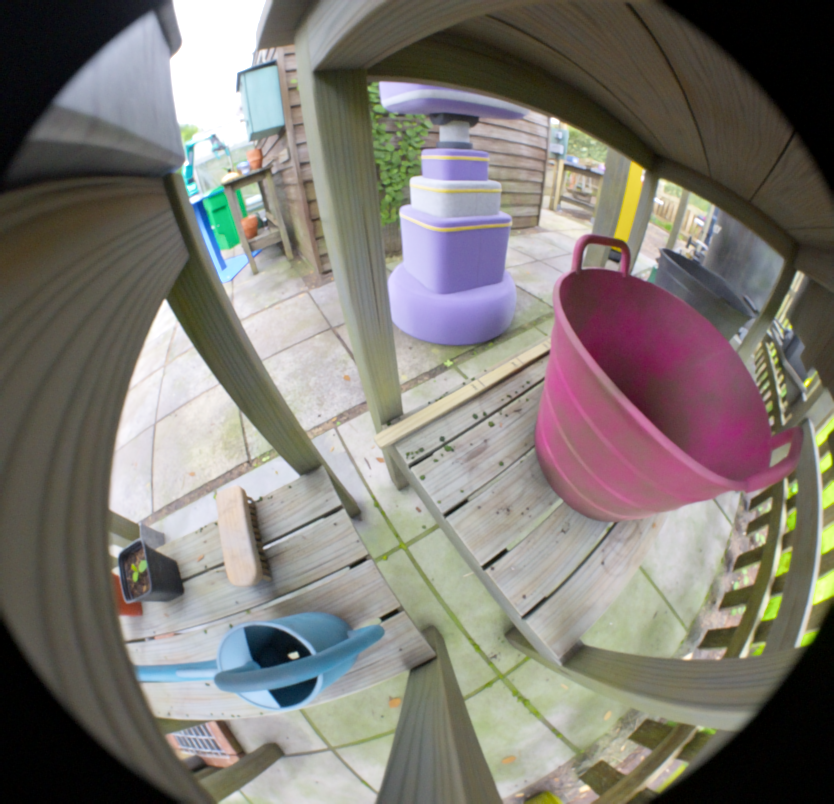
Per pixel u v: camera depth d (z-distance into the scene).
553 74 0.137
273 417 0.291
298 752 0.192
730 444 0.174
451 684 0.164
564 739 0.186
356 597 0.276
